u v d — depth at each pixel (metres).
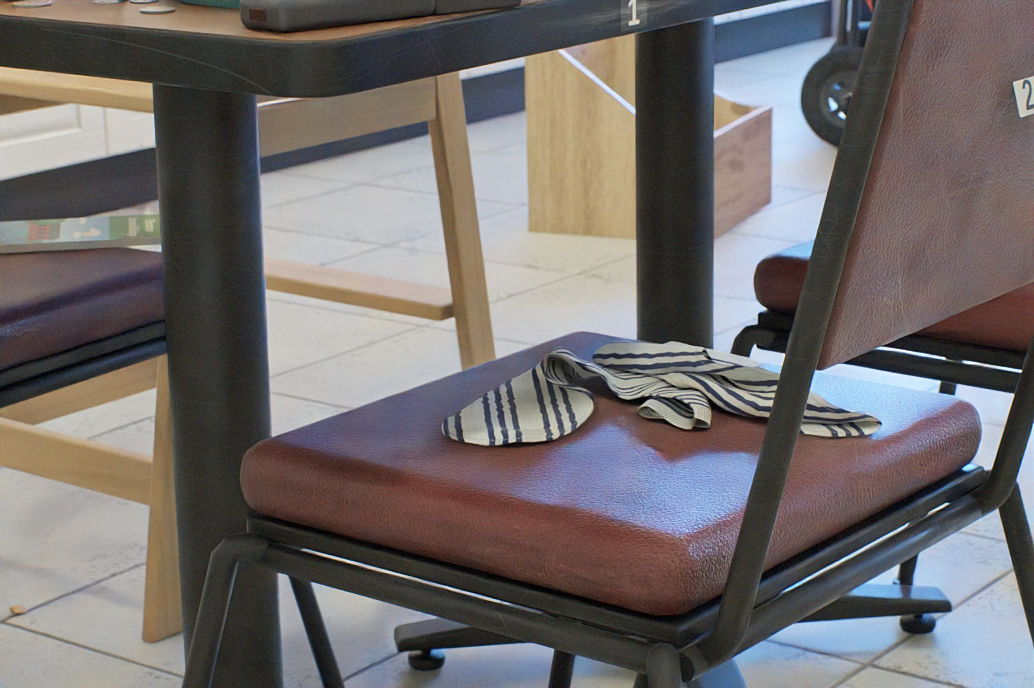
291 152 4.967
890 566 1.569
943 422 1.628
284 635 2.507
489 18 1.446
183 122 1.776
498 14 1.453
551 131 4.282
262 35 1.361
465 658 2.439
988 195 1.420
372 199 4.652
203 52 1.376
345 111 2.600
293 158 4.975
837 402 1.654
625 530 1.418
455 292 2.805
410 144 5.209
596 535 1.423
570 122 4.264
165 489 2.470
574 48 4.434
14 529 2.841
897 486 1.578
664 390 1.645
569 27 1.512
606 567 1.415
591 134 4.254
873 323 1.366
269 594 1.887
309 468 1.558
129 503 2.925
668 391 1.641
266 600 1.884
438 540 1.494
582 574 1.428
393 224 4.430
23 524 2.858
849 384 1.696
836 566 1.535
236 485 1.848
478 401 1.662
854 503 1.536
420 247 4.242
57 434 2.617
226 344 1.819
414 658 2.410
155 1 1.516
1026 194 1.464
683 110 2.283
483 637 2.401
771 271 2.080
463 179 2.767
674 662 1.382
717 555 1.419
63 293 2.008
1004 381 1.954
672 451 1.555
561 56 4.241
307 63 1.340
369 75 1.365
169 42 1.390
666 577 1.395
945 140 1.344
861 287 1.335
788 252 2.094
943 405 1.648
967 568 2.660
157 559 2.480
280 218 4.498
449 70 1.423
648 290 2.339
